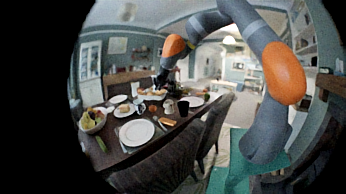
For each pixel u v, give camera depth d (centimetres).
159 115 54.9
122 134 25.3
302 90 14.3
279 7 94.3
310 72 76.0
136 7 76.3
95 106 31.2
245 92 408.2
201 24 32.8
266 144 24.5
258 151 25.8
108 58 146.4
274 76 20.0
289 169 33.6
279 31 214.9
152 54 323.1
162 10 175.6
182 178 35.4
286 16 98.3
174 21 239.0
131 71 231.1
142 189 5.2
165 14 203.6
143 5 119.1
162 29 278.5
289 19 93.0
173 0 138.6
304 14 39.7
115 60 176.5
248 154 29.6
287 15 92.4
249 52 391.8
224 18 34.4
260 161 23.9
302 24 66.1
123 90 75.6
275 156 23.7
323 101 26.5
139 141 26.8
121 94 72.6
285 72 16.9
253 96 356.4
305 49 68.3
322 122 23.1
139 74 249.4
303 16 45.7
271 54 20.2
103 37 96.8
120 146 19.5
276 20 162.5
